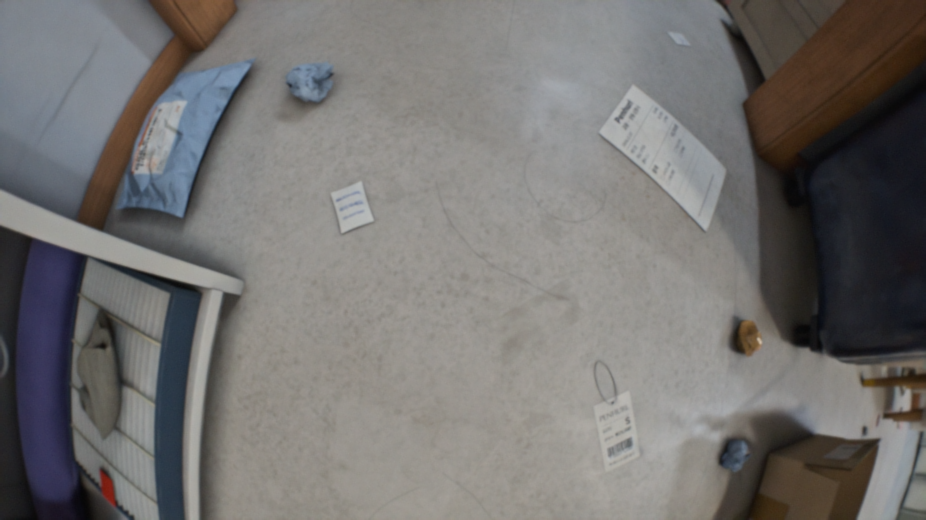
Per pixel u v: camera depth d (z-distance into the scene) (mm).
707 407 303
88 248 130
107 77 277
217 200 367
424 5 429
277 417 316
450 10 424
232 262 350
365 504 296
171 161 338
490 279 340
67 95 210
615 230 348
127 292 249
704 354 316
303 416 316
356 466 306
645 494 286
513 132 373
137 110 371
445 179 362
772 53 317
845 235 198
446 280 341
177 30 367
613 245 345
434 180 362
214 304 288
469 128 375
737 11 379
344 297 340
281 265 348
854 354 167
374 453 308
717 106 390
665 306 330
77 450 208
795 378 297
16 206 65
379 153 371
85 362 191
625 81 393
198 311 278
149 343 239
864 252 159
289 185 367
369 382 323
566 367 321
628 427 305
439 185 361
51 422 189
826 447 198
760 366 307
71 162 267
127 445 212
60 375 222
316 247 351
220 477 299
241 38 434
